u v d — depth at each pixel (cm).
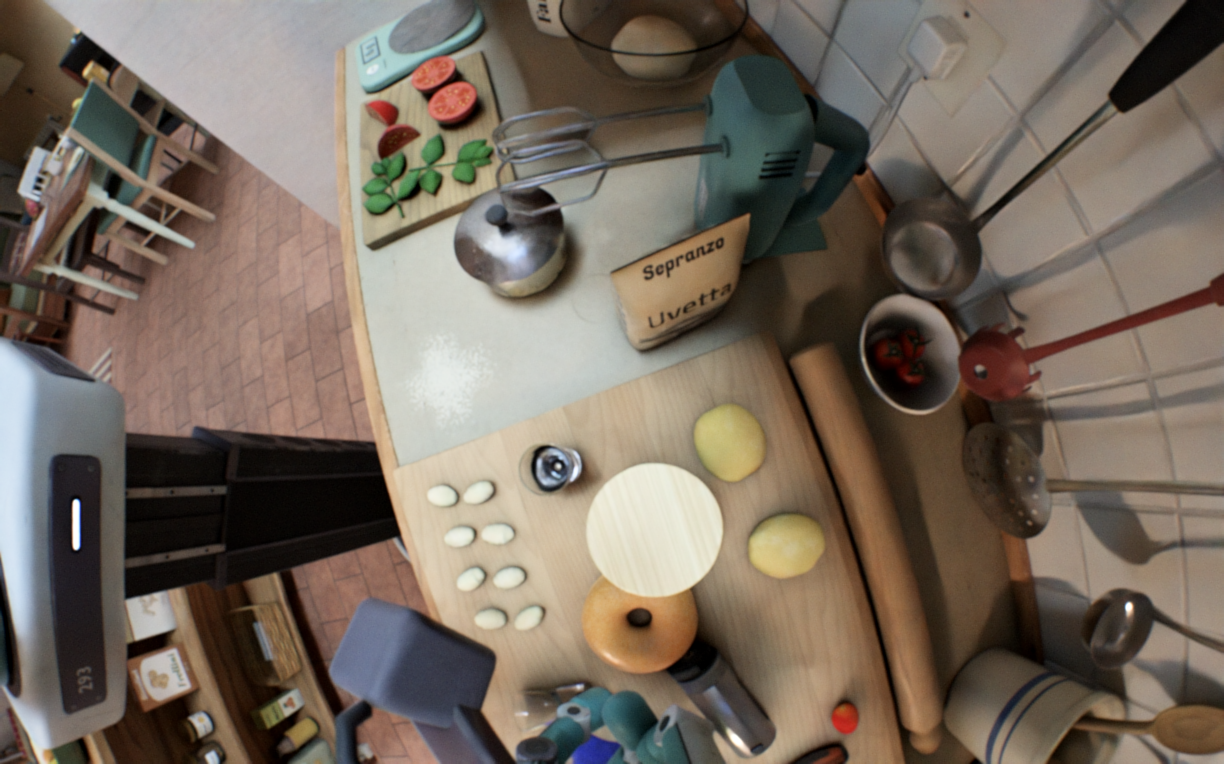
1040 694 20.8
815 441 34.0
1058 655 25.0
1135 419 16.4
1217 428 10.3
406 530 37.9
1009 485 25.4
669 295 28.1
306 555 57.3
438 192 41.0
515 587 34.4
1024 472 23.8
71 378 14.2
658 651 28.9
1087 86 12.3
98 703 12.3
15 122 114.9
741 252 27.3
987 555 32.4
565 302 39.7
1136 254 13.7
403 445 39.2
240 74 44.7
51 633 10.2
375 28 50.5
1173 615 13.0
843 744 29.3
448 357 40.0
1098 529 20.6
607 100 43.1
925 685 27.4
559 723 13.3
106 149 92.6
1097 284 17.3
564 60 44.8
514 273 33.9
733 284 30.5
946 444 34.5
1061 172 16.9
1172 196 10.2
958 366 28.0
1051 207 18.8
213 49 37.9
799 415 34.4
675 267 26.5
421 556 35.4
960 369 27.6
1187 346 11.7
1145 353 14.9
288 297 147.1
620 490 24.5
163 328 155.7
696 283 28.2
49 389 12.2
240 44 40.1
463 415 39.0
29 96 111.4
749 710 27.7
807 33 33.8
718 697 27.6
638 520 24.2
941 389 31.8
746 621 32.3
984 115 20.7
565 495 35.2
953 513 33.5
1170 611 13.3
